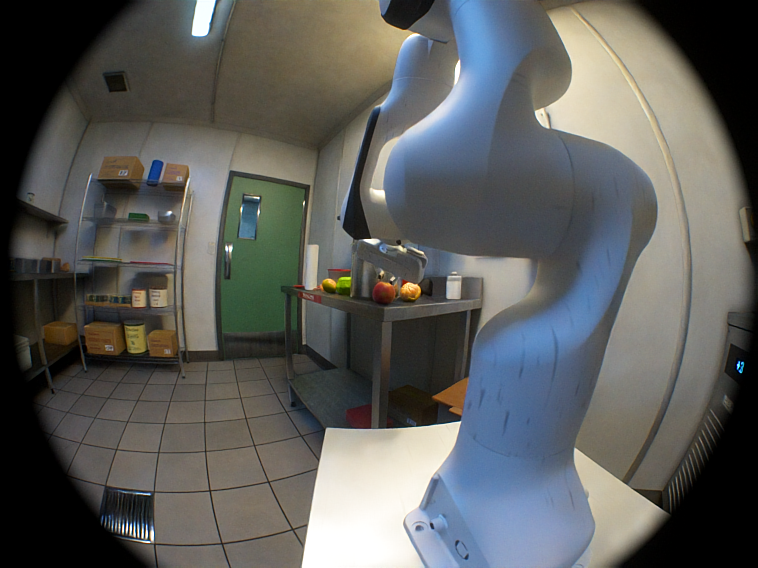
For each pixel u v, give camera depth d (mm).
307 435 1094
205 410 1051
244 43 834
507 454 104
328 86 1525
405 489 190
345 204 392
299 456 893
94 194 857
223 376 1613
